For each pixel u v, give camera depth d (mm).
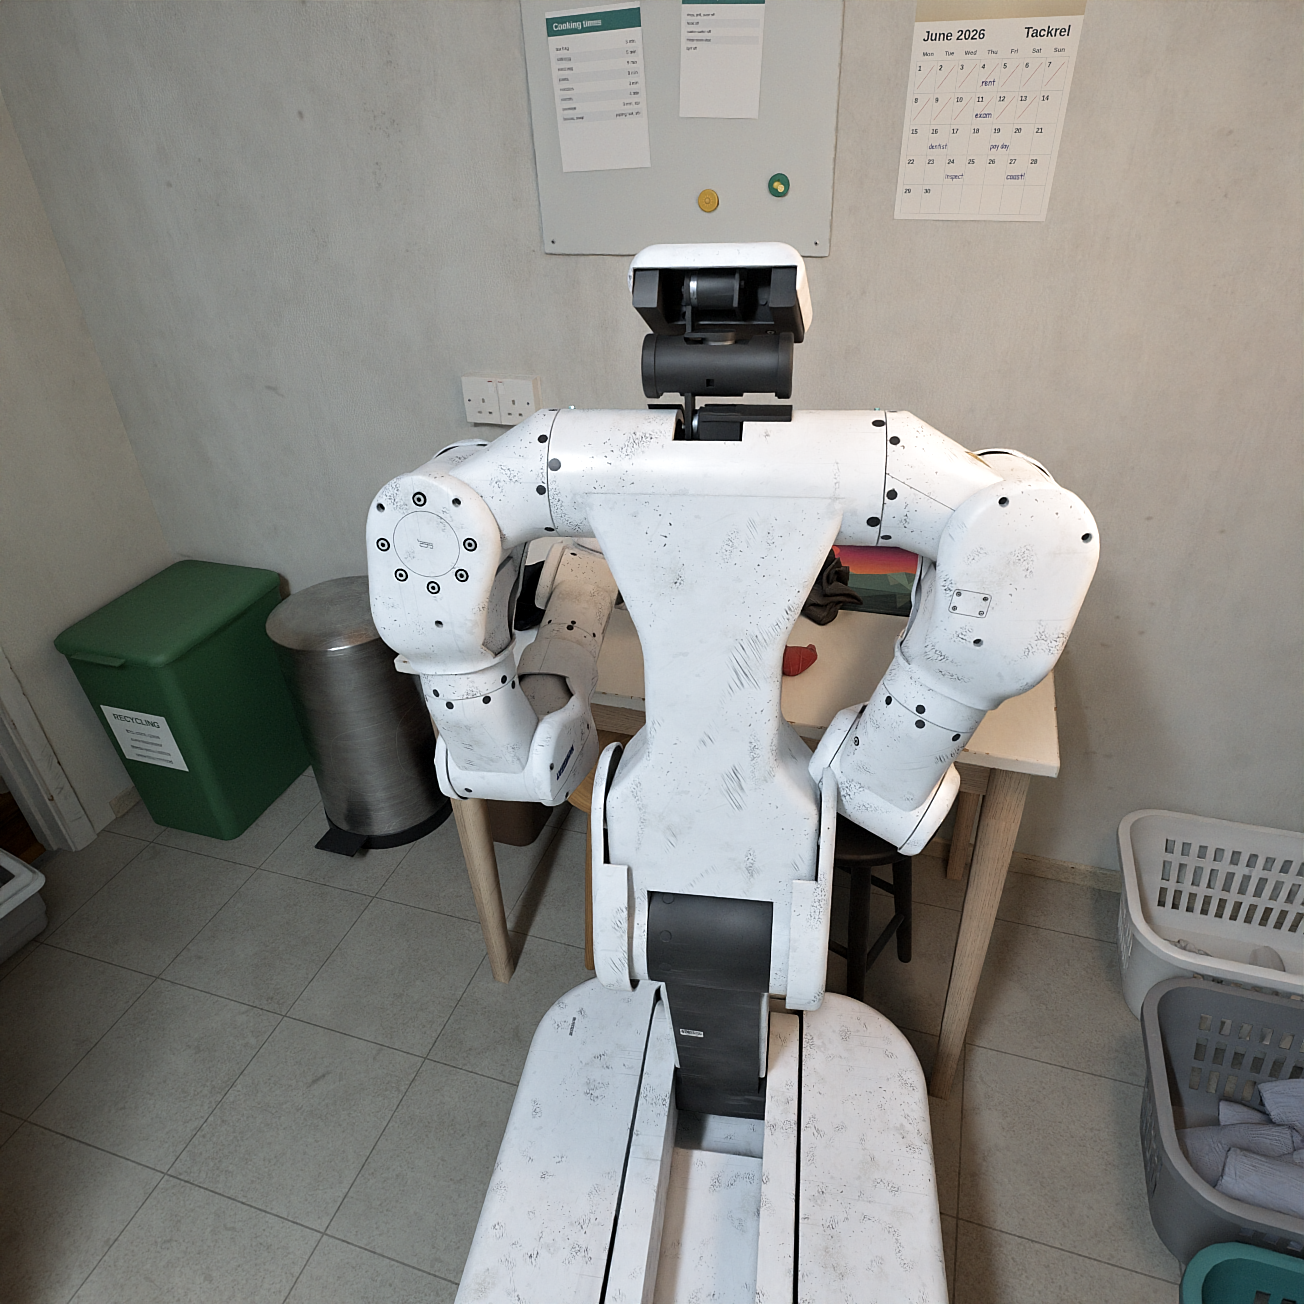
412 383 1755
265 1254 1342
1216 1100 1444
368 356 1754
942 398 1459
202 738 1931
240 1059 1615
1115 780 1726
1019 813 1139
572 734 906
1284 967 1677
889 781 780
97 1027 1684
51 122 1704
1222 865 1682
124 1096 1565
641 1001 1242
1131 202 1245
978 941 1279
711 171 1381
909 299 1397
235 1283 1311
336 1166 1447
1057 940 1754
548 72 1380
